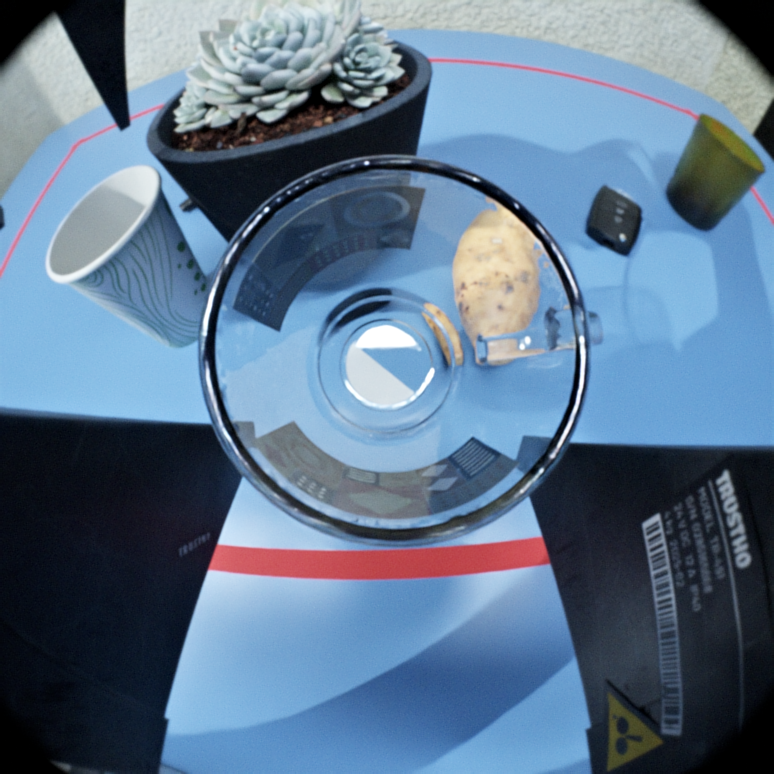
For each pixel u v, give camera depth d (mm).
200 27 404
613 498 56
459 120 311
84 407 229
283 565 189
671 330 223
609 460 59
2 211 88
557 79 356
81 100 460
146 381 232
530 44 409
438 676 164
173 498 58
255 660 170
